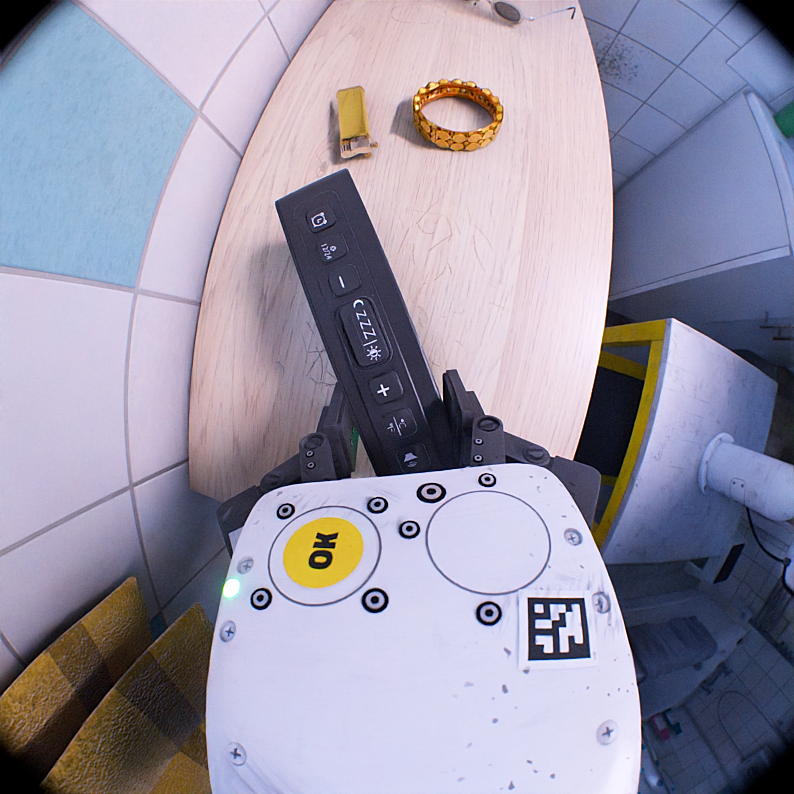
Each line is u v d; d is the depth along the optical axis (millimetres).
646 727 603
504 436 112
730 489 284
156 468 198
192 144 138
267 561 62
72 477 113
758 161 152
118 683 66
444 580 54
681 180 390
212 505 290
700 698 549
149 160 111
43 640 58
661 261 520
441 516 69
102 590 125
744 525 888
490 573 54
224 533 87
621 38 176
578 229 178
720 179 268
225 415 219
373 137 179
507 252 186
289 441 217
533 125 166
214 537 297
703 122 245
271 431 217
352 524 70
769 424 324
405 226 189
